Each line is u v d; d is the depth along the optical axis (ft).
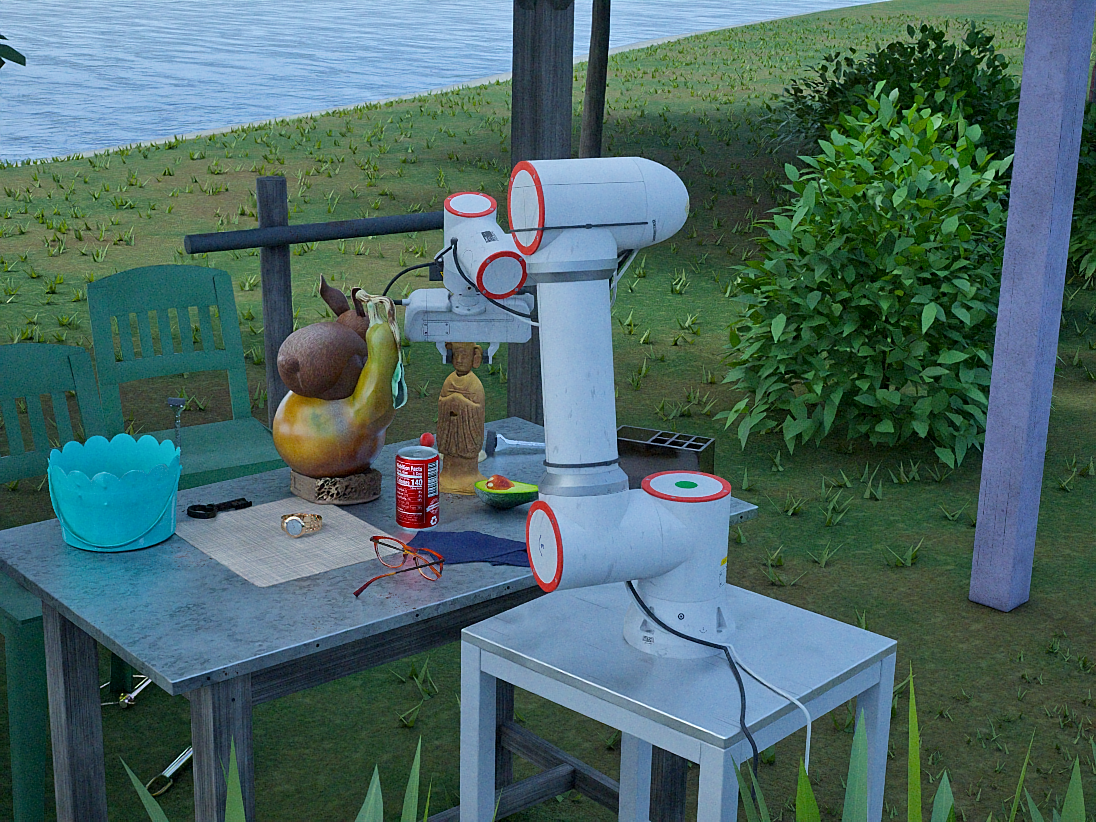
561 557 6.775
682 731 6.565
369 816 4.941
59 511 8.115
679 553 6.990
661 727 6.646
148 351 13.058
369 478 8.746
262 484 9.022
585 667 6.996
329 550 8.101
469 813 7.555
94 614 7.335
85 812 8.571
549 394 6.863
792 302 17.140
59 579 7.704
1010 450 13.195
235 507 8.597
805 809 5.035
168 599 7.509
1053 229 12.645
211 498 8.793
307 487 8.746
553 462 6.892
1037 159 12.556
